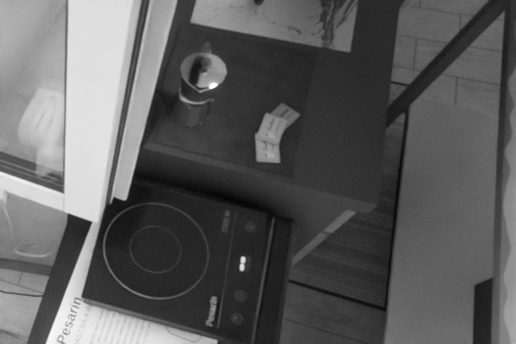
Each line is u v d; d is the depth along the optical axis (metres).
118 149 0.713
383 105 1.159
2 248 1.812
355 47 1.226
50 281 1.112
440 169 1.784
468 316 1.587
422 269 1.651
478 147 1.807
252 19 1.278
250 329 0.987
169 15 0.514
